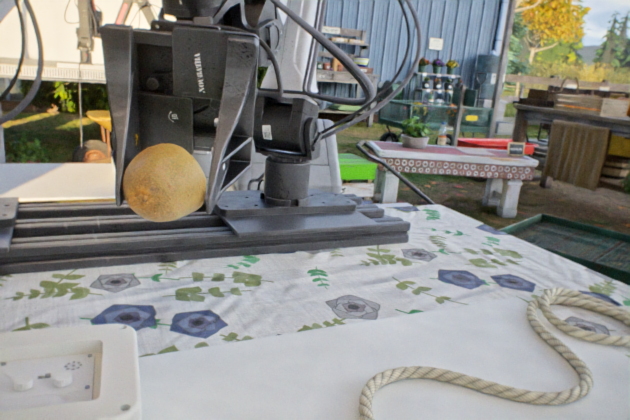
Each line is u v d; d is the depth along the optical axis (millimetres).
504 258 730
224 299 541
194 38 379
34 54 3497
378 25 9602
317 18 641
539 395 403
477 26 10469
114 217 670
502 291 618
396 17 9707
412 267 669
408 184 2666
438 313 546
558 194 5125
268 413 372
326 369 430
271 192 725
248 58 373
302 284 592
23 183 3114
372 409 385
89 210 701
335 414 376
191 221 691
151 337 459
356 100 582
